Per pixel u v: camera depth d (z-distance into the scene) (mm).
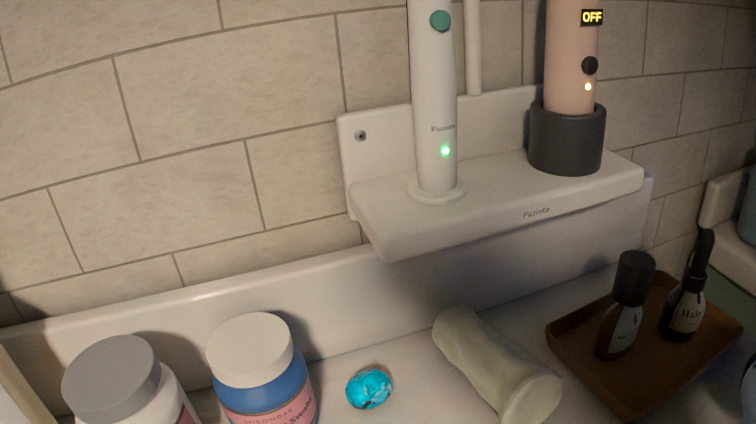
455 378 356
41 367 299
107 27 243
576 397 321
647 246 515
